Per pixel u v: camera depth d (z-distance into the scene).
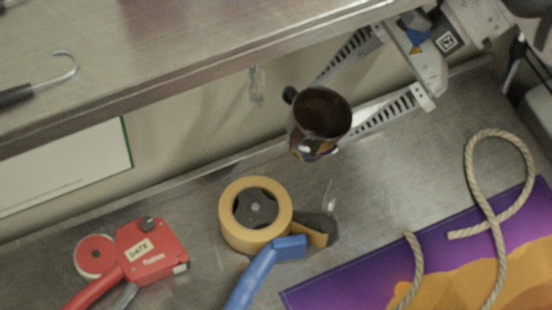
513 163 1.362
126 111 0.644
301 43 0.678
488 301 1.222
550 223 1.305
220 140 1.282
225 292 1.231
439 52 0.971
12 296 1.211
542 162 1.364
